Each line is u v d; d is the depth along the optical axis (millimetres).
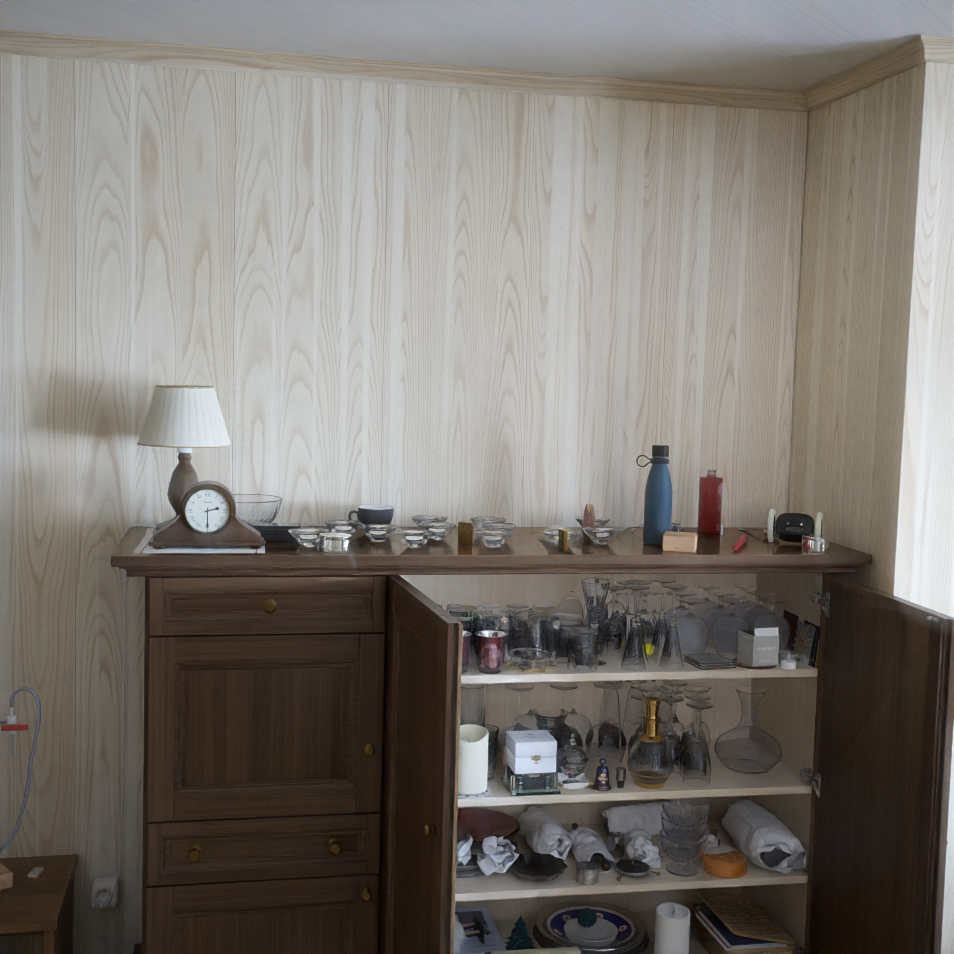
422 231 3413
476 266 3451
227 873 2969
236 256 3325
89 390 3286
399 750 2924
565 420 3540
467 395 3479
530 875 3169
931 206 3024
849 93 3343
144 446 3325
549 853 3344
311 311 3376
